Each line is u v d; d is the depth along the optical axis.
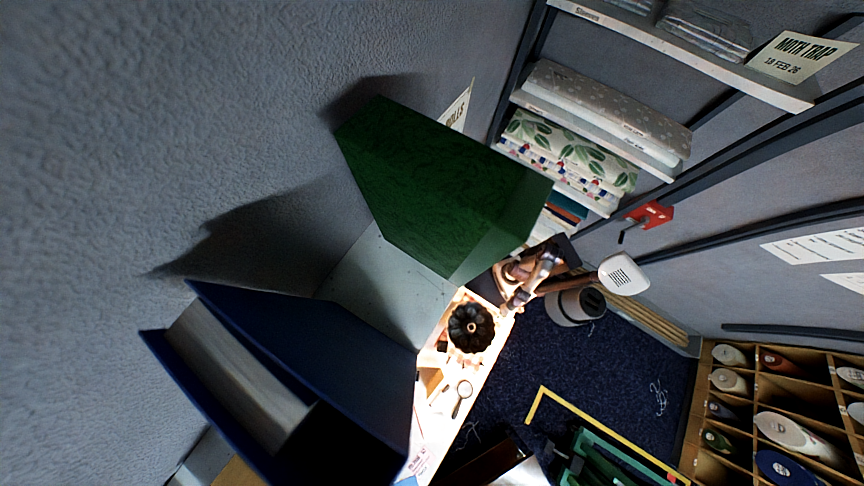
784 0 0.484
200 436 0.325
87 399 0.154
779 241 0.887
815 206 0.728
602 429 1.631
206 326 0.140
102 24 0.083
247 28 0.131
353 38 0.203
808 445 1.038
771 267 0.994
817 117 0.566
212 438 0.331
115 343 0.155
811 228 0.782
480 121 0.851
